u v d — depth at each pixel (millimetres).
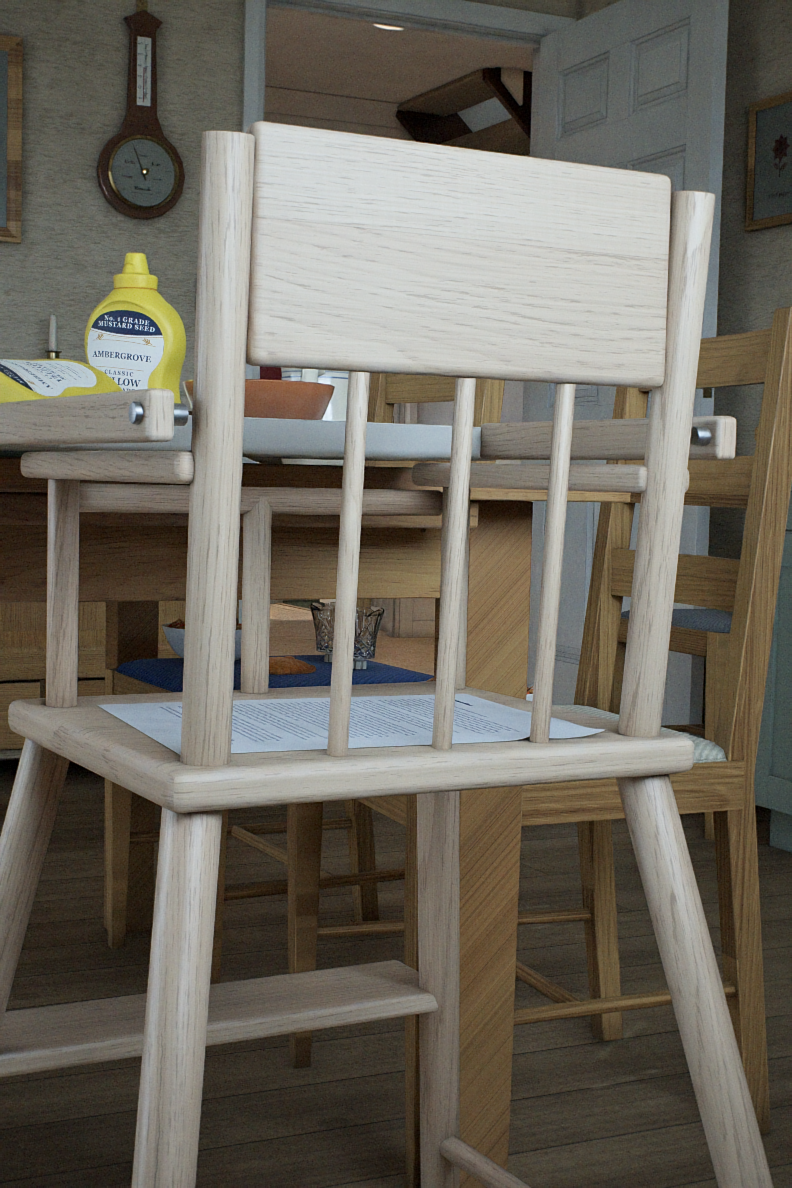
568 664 4692
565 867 3248
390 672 2483
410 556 1595
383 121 7580
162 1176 887
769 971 2586
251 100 4440
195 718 928
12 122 4175
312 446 1244
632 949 2689
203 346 898
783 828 3449
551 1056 2181
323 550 1556
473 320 971
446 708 1004
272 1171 1801
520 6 4783
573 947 2693
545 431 1235
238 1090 2034
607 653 2199
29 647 3843
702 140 4078
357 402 945
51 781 1168
